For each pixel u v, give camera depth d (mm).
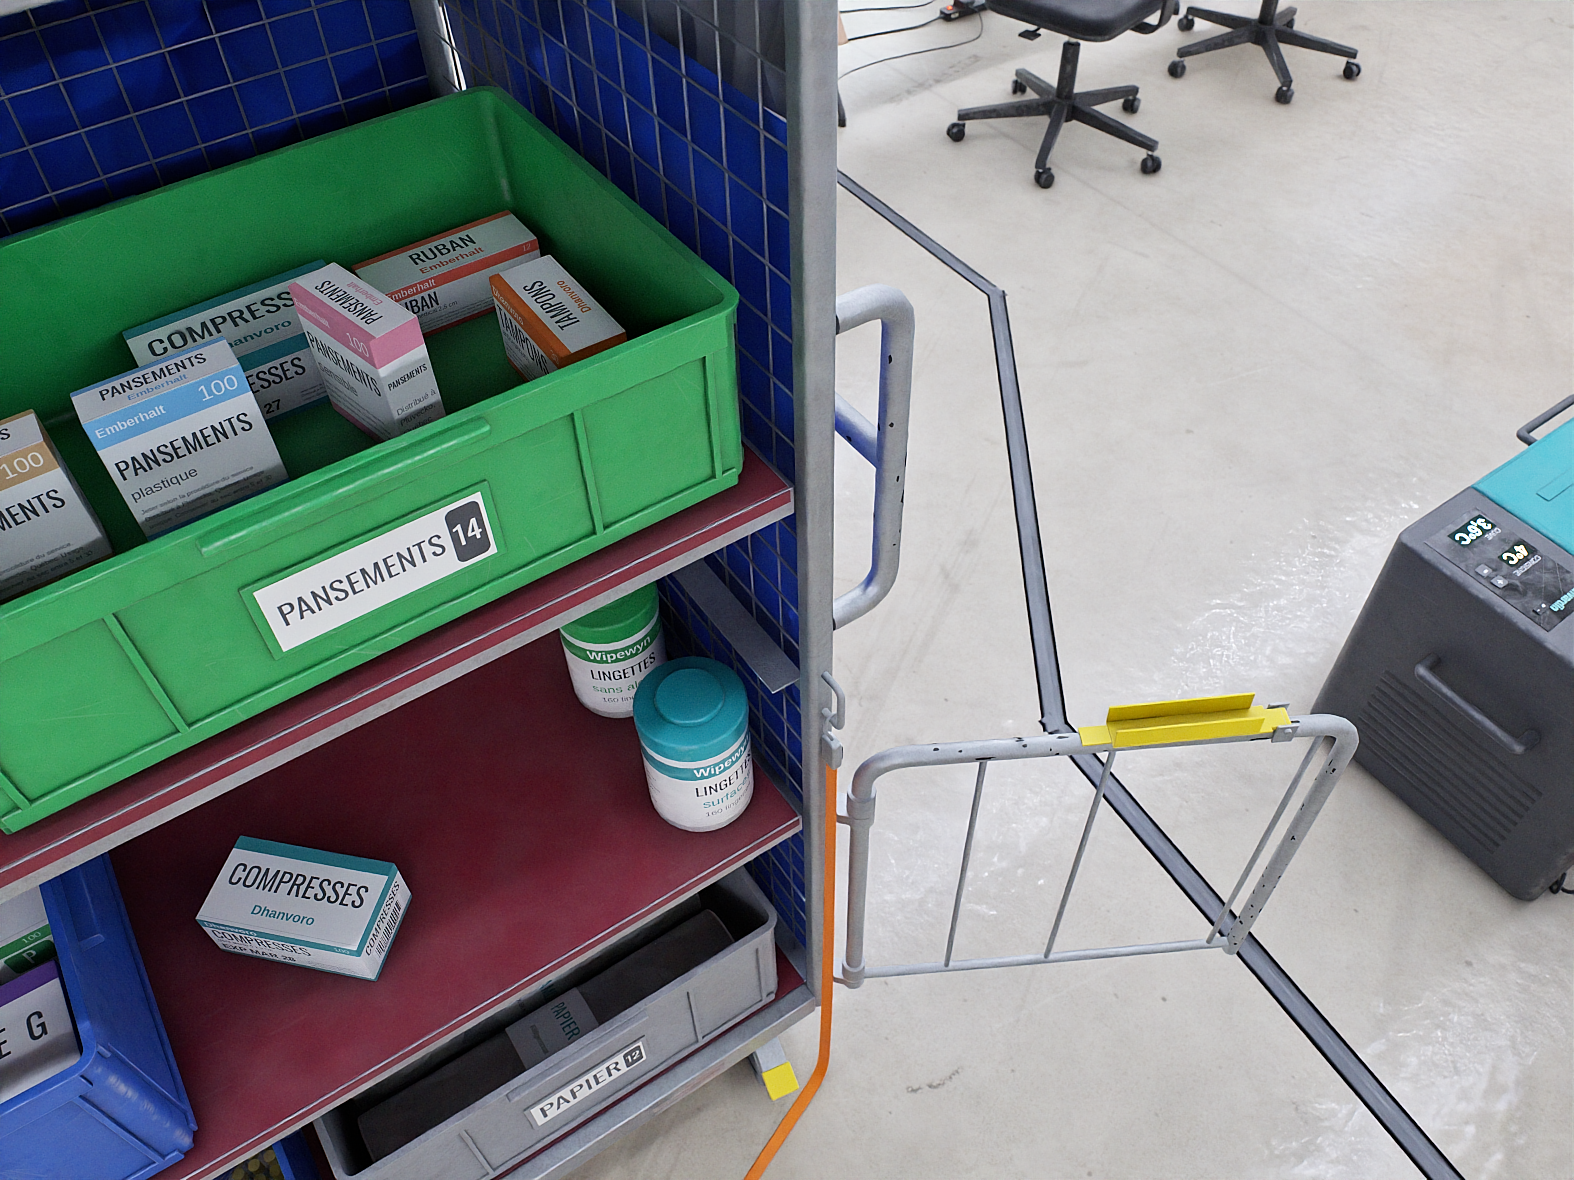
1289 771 2131
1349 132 3680
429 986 1163
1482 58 4038
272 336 929
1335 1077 1768
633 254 909
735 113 788
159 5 1101
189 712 745
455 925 1206
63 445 955
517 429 753
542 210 1037
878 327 3024
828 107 702
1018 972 1892
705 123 854
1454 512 1854
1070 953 1600
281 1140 1350
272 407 956
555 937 1196
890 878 2007
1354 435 2729
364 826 1284
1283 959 1895
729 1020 1576
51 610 639
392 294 994
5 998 983
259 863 1176
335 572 741
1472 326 3003
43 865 728
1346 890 1973
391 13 1231
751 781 1276
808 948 1542
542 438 777
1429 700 1908
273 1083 1100
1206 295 3100
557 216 1012
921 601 2414
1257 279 3147
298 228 999
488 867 1249
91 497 913
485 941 1194
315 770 1332
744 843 1264
